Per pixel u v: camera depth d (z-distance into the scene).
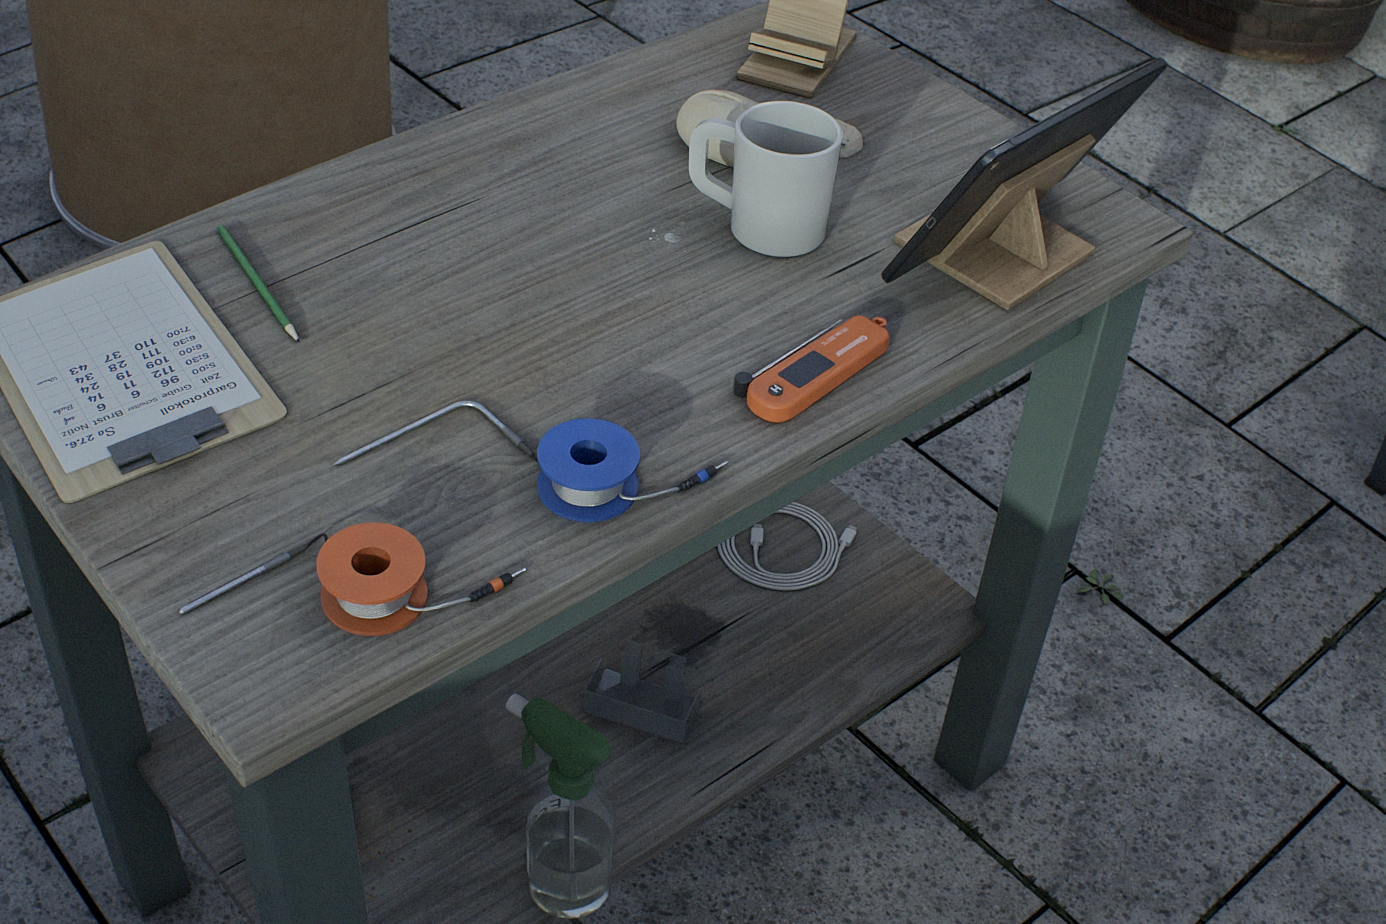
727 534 1.239
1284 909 1.743
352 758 1.542
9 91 2.849
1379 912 1.740
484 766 1.546
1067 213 1.410
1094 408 1.508
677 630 1.686
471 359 1.221
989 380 1.383
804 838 1.797
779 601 1.723
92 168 2.417
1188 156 2.892
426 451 1.146
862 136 1.479
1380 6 3.459
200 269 1.283
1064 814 1.835
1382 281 2.651
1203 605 2.086
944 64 3.070
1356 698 1.978
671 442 1.167
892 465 2.246
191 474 1.115
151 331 1.218
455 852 1.473
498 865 1.466
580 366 1.222
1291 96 3.098
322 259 1.300
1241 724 1.942
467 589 1.055
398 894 1.435
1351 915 1.737
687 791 1.540
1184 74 3.127
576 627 1.681
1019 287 1.313
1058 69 3.090
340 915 1.139
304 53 2.347
